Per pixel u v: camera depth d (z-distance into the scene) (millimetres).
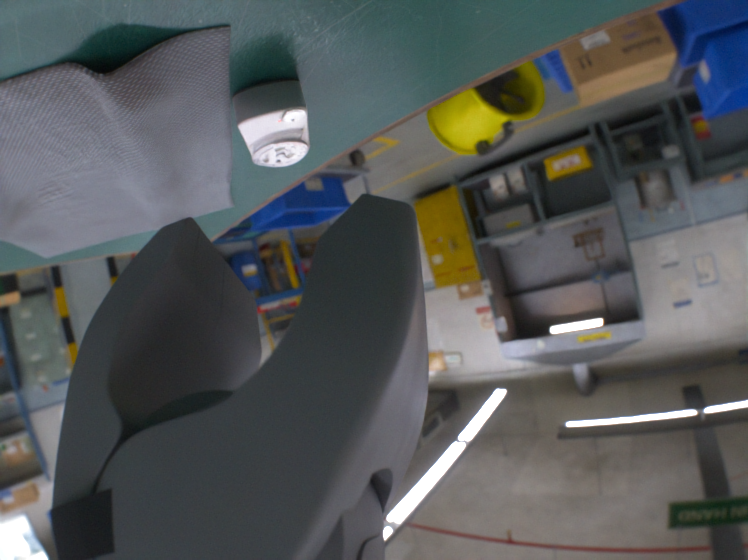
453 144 1566
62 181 155
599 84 1092
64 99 101
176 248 105
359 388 64
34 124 104
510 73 1286
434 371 5196
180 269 105
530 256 4054
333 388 65
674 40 1032
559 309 3951
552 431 4262
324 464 57
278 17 111
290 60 141
